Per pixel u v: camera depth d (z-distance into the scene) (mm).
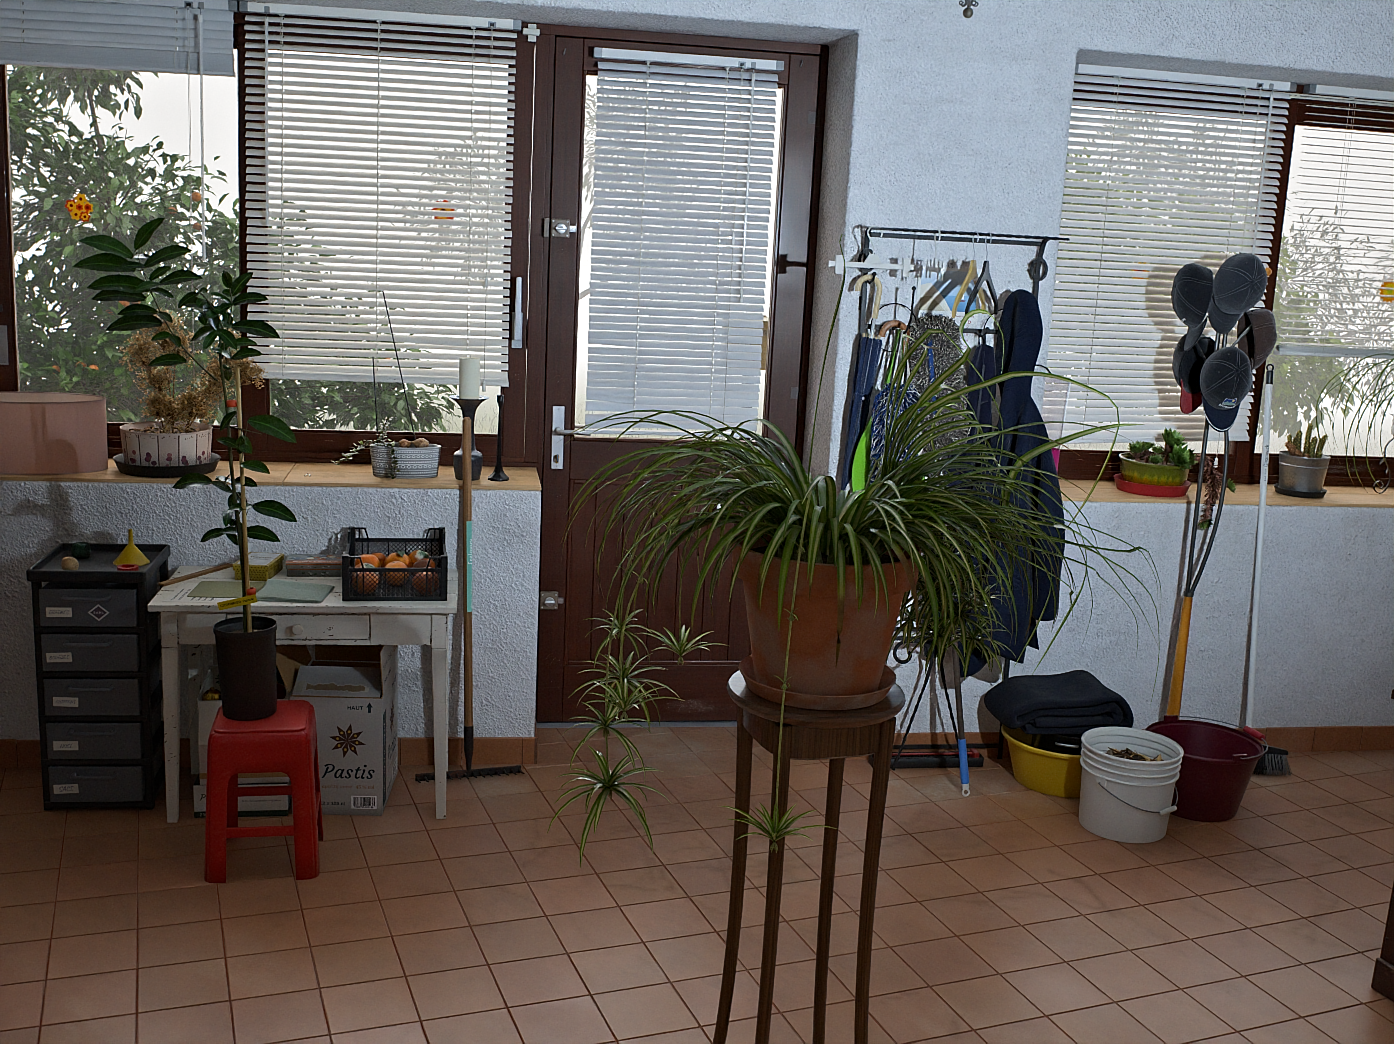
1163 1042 3165
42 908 3496
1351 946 3649
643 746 4843
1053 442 2307
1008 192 4491
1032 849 4168
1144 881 3983
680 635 2584
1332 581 4988
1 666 4293
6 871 3678
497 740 4595
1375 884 4027
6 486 4182
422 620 4027
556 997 3229
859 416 4478
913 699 4817
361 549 4398
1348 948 3637
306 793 3701
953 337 4516
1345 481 5314
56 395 4426
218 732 3637
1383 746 5163
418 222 4522
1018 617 4465
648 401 4780
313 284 4515
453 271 4588
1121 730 4458
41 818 4011
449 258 4561
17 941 3331
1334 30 4552
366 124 4431
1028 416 4423
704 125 4610
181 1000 3125
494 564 4478
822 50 4653
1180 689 4763
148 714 4051
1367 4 4552
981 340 4582
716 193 4664
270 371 4543
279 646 4125
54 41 4238
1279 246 5078
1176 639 4934
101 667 3984
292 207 4450
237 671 3679
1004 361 4494
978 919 3711
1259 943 3645
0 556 4222
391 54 4400
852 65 4373
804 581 2071
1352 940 3682
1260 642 4993
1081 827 4341
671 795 4433
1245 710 5043
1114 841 4248
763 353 8037
